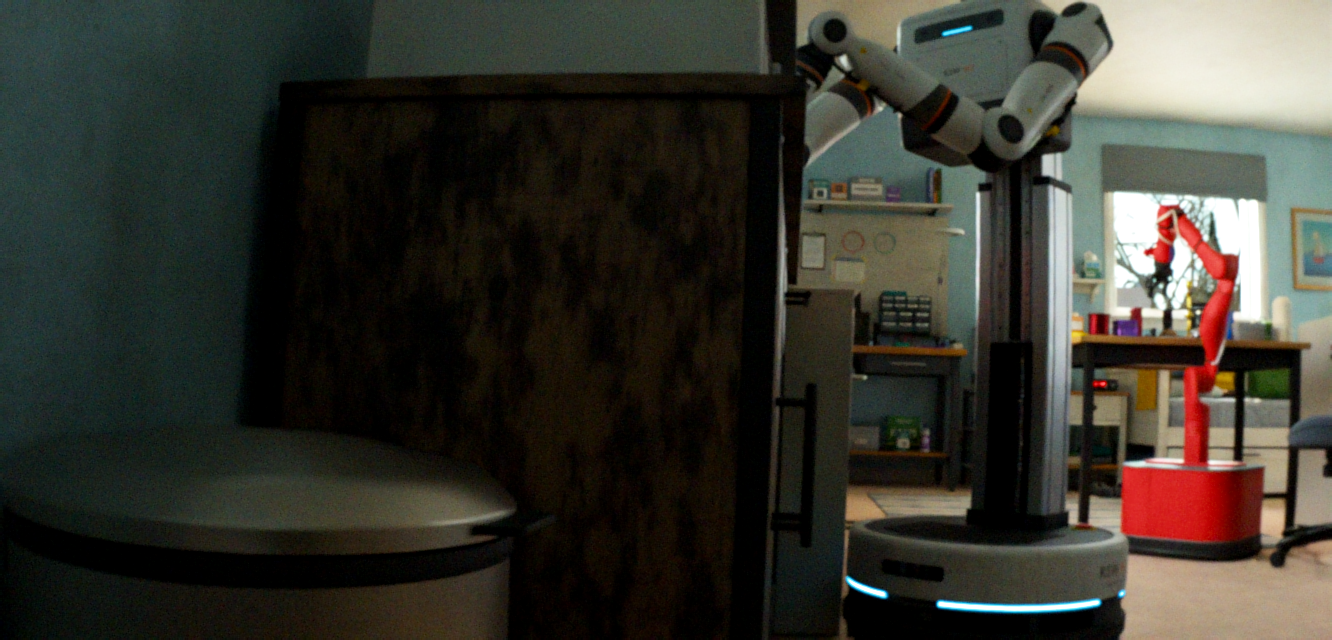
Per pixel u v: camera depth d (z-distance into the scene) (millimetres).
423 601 448
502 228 821
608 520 793
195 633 389
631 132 815
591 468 798
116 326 660
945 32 1798
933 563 1599
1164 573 2797
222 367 810
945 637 1569
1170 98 5874
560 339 809
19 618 415
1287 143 6245
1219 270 3095
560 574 794
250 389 859
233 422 830
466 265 822
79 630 388
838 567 2049
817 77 1479
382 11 886
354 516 424
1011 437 1961
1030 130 1517
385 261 831
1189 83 5551
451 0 879
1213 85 5527
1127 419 5838
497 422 809
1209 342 3202
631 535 790
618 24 859
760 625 770
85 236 620
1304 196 6205
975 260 6443
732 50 846
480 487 510
